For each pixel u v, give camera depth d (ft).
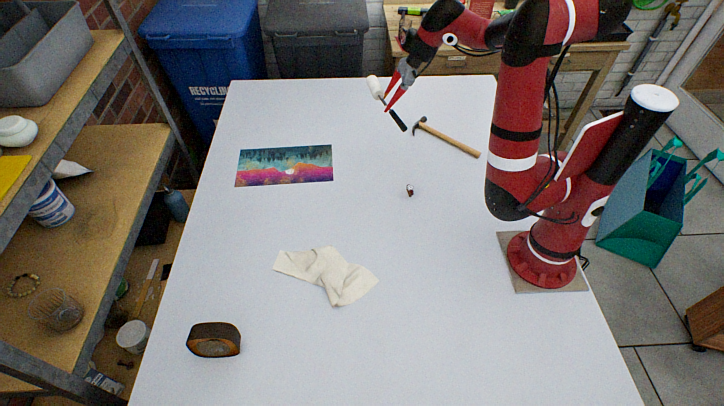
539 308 3.642
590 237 7.191
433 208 4.423
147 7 6.563
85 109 3.151
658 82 9.201
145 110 6.366
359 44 6.102
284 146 5.105
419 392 3.175
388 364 3.318
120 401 3.444
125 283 4.590
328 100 5.756
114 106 5.501
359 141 5.165
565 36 2.271
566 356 3.358
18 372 2.438
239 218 4.337
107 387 3.720
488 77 6.137
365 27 5.857
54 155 2.796
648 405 5.375
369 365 3.314
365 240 4.142
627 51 8.570
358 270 3.872
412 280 3.834
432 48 3.593
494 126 2.699
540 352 3.380
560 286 3.719
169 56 6.123
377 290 3.765
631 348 5.878
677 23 7.693
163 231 5.034
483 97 5.794
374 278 3.845
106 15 5.407
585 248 7.036
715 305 5.478
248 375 3.264
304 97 5.806
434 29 3.437
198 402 3.132
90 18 5.063
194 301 3.696
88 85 3.210
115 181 4.109
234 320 3.574
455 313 3.612
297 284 3.809
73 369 2.904
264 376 3.258
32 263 3.466
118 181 4.109
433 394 3.165
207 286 3.798
